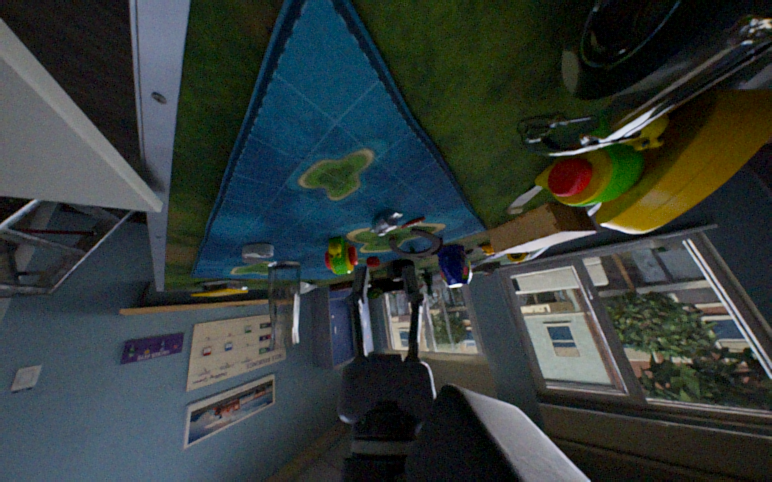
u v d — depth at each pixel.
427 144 0.145
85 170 0.101
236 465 1.445
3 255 0.808
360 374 0.095
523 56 0.096
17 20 0.469
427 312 2.576
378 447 0.071
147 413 1.179
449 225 0.347
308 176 0.164
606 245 1.496
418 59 0.092
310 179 0.169
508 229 0.379
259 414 1.679
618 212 0.153
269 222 0.235
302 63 0.084
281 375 1.939
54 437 0.905
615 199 0.173
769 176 0.859
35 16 0.470
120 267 1.268
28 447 0.844
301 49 0.079
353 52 0.083
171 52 0.074
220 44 0.075
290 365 2.046
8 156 0.085
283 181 0.165
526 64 0.100
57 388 0.953
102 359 1.101
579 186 0.163
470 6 0.075
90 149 0.090
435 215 0.292
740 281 1.113
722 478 0.983
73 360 1.018
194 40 0.073
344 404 0.085
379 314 3.075
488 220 0.357
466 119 0.131
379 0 0.071
